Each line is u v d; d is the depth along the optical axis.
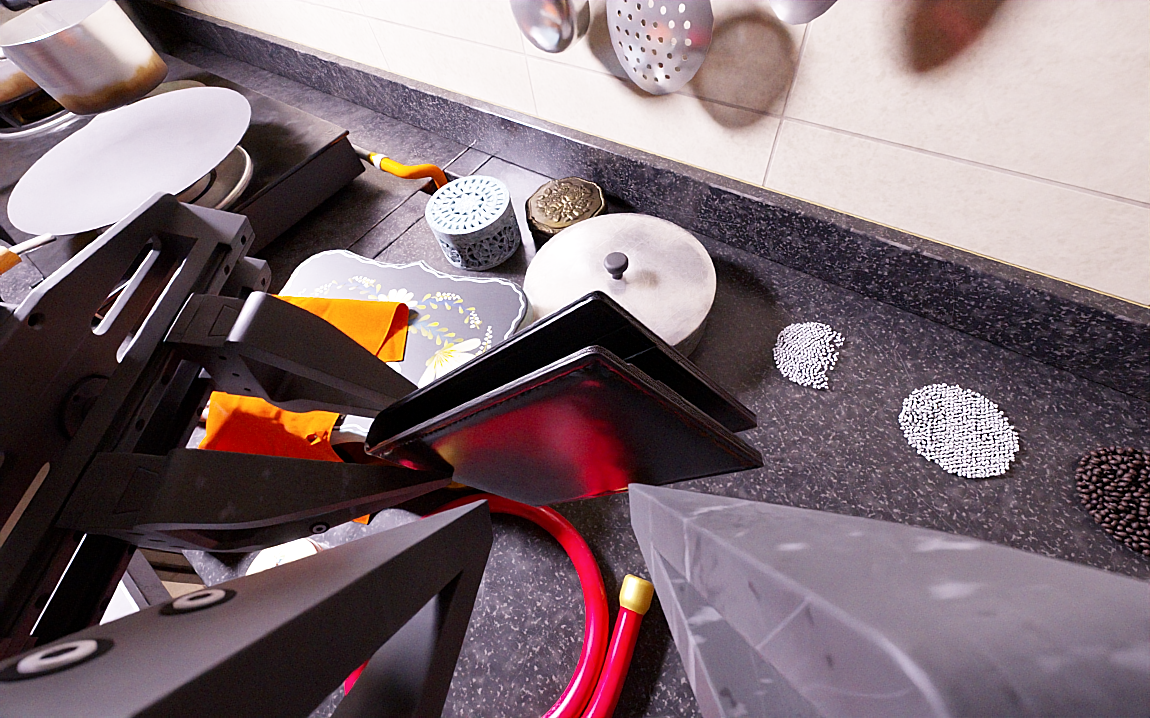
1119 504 0.324
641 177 0.504
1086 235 0.318
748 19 0.344
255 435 0.374
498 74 0.547
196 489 0.112
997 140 0.308
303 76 0.819
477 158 0.650
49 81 0.571
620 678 0.295
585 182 0.536
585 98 0.495
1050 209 0.319
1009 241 0.350
